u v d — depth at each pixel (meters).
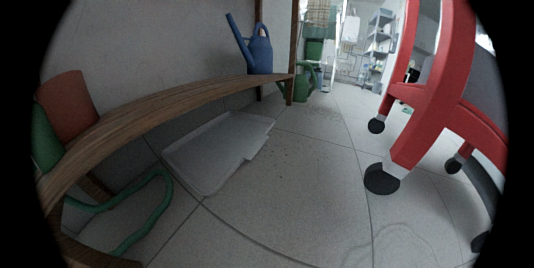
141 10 0.082
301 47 1.435
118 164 0.129
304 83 0.569
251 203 0.166
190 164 0.225
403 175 0.108
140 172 0.179
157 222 0.113
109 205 0.084
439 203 0.091
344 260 0.088
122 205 0.110
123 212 0.101
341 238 0.113
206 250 0.101
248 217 0.147
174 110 0.086
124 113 0.070
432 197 0.111
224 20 0.278
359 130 0.376
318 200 0.168
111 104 0.106
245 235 0.125
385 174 0.136
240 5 0.299
